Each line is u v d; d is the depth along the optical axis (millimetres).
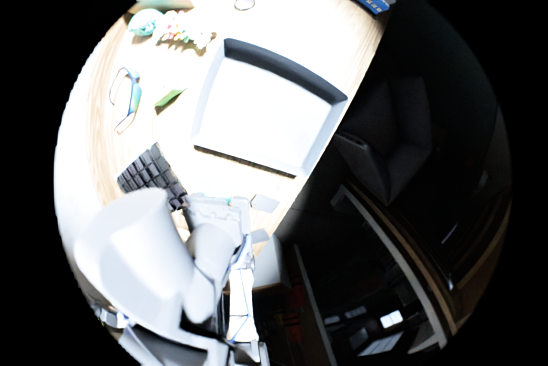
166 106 185
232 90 209
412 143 710
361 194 1271
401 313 3113
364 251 2379
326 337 817
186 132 230
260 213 396
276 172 331
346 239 2516
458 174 1226
